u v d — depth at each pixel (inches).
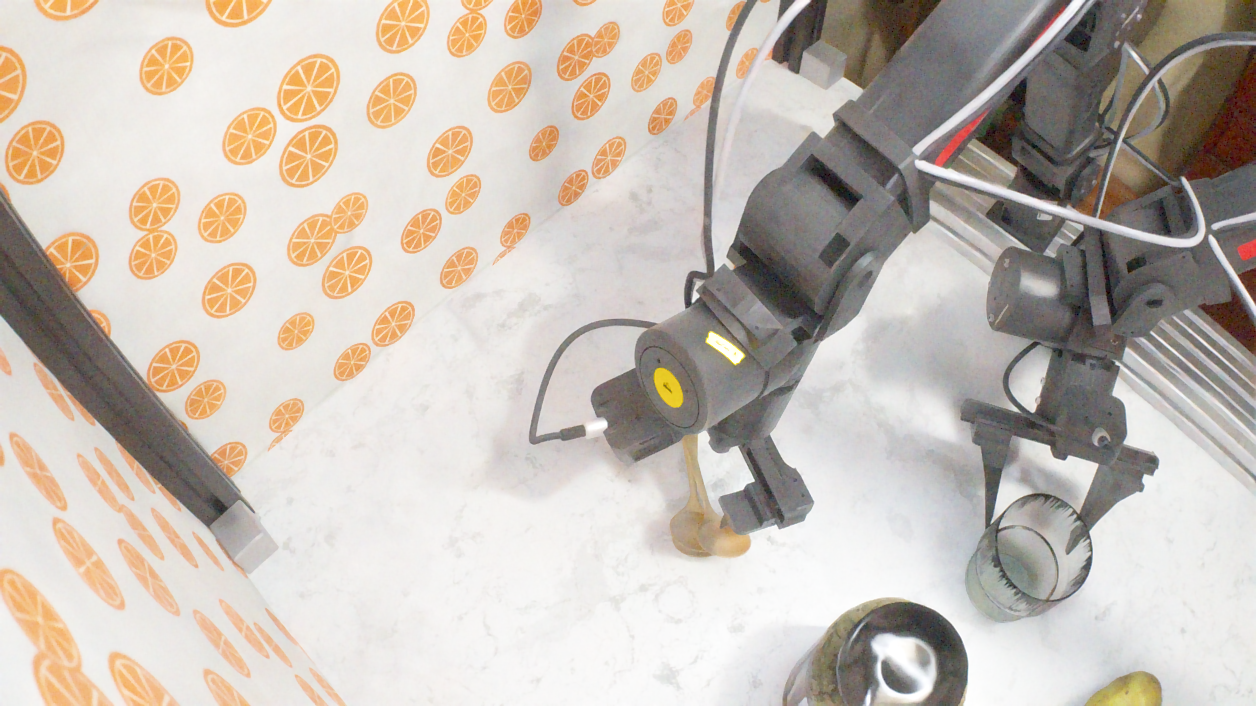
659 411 19.01
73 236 16.24
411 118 23.28
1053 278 21.45
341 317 26.24
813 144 16.78
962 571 25.44
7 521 7.90
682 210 32.84
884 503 26.68
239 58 17.33
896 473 27.23
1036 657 23.84
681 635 24.41
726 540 25.34
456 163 26.11
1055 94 21.97
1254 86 51.26
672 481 27.01
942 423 28.21
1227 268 17.16
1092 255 21.23
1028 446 27.76
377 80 21.32
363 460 27.10
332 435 27.54
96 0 13.33
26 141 13.81
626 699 23.37
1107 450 17.95
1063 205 28.75
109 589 10.21
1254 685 22.68
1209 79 65.84
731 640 24.34
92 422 17.45
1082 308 21.39
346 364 27.90
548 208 31.83
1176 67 68.14
